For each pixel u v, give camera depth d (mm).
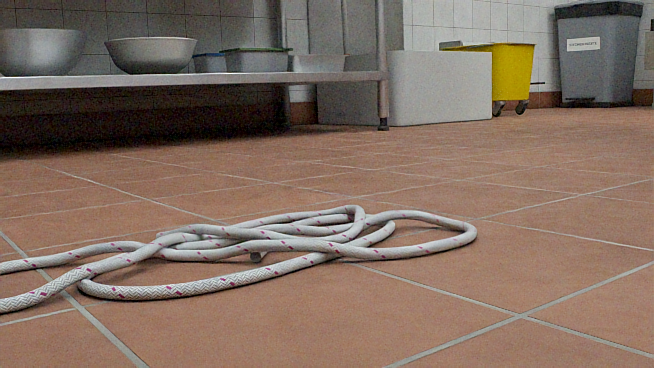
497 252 510
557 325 349
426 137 1759
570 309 373
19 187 1015
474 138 1667
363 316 376
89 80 1518
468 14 3282
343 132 2104
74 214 751
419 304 393
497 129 1991
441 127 2191
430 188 852
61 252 562
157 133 2321
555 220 622
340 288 432
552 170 989
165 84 1636
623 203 696
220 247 548
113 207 791
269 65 2174
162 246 509
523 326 350
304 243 492
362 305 396
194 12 2369
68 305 414
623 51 3496
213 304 407
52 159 1503
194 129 2409
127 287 419
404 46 3032
